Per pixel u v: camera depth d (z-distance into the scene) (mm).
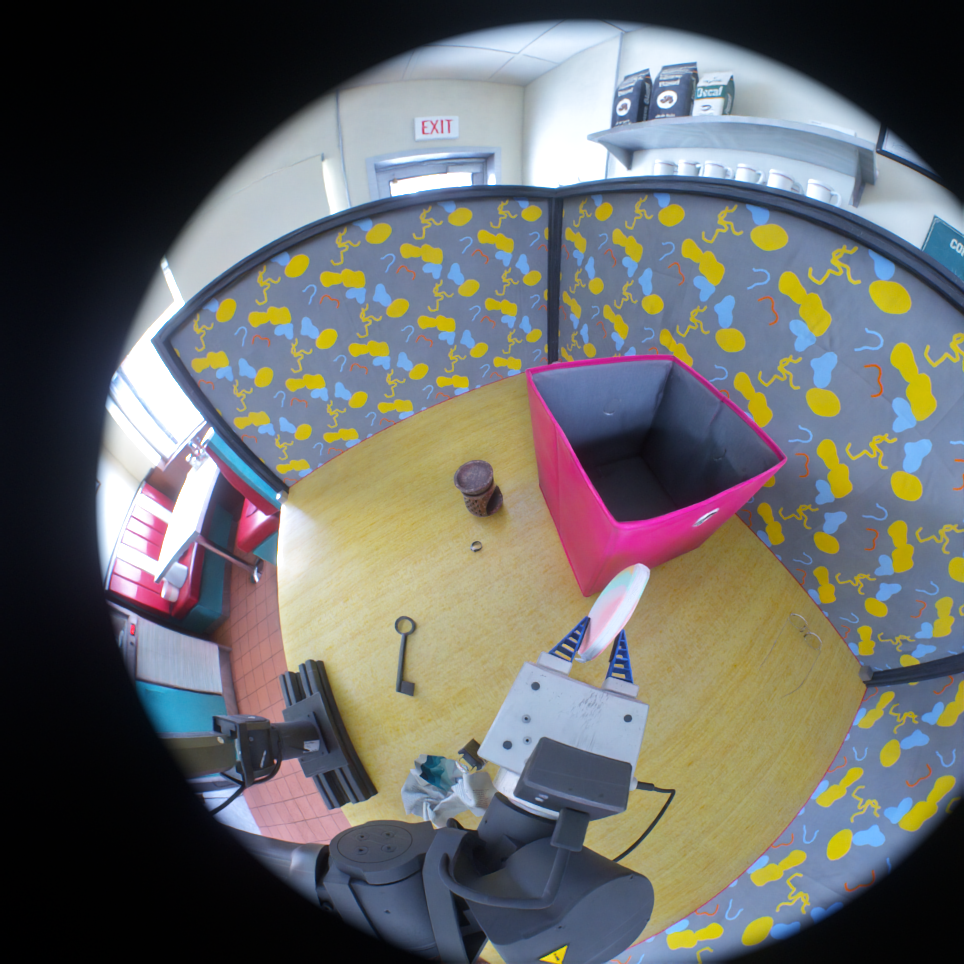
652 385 434
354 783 155
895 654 236
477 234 393
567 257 522
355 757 198
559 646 192
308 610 332
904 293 92
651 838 180
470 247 412
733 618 410
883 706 204
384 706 274
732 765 251
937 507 153
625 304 492
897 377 158
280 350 279
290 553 389
